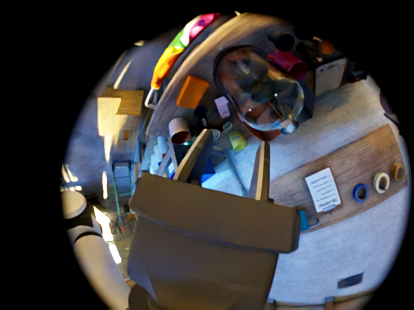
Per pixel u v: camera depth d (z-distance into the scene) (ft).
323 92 1.163
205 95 0.957
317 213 1.702
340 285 1.367
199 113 1.081
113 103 1.154
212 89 0.909
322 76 0.796
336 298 1.354
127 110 1.395
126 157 3.818
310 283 1.874
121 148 2.027
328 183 1.536
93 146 1.879
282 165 2.083
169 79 1.884
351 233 1.376
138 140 3.384
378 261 0.825
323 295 1.615
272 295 2.552
